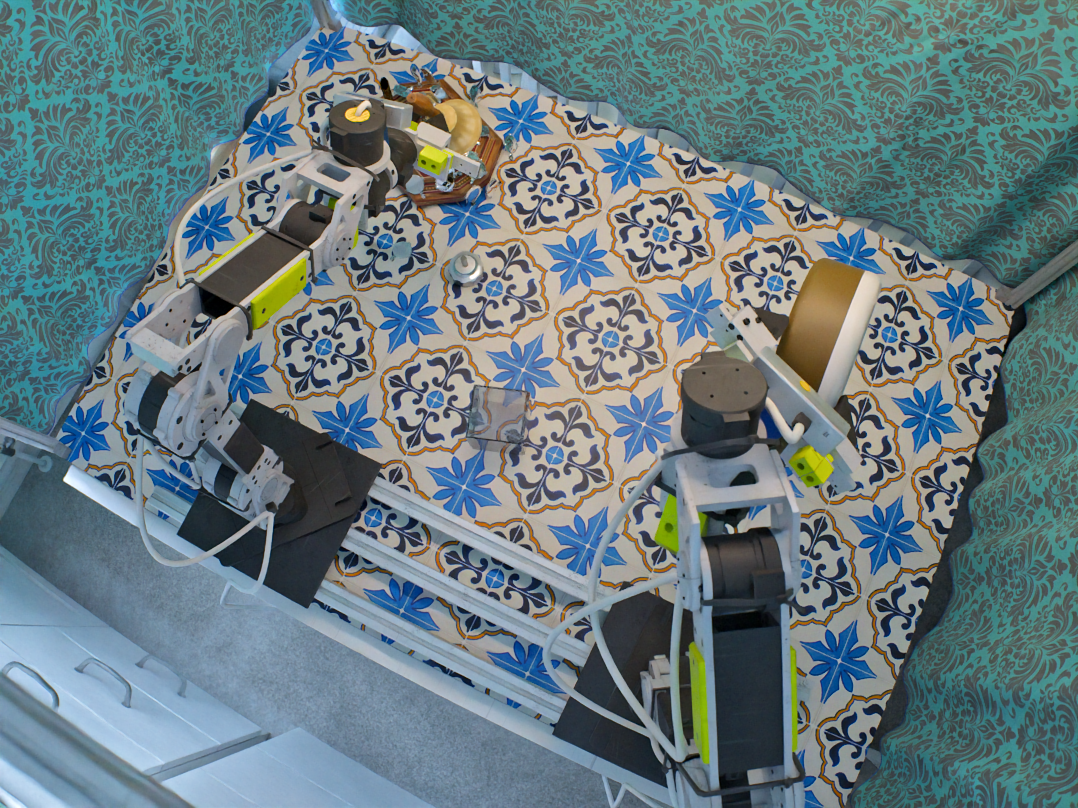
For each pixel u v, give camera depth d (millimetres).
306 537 1083
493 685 1030
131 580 1934
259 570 1071
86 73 945
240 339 733
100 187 1057
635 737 992
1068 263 1032
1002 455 1061
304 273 800
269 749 1510
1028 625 828
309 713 1839
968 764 787
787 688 548
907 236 1378
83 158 1003
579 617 649
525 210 1255
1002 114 909
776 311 1199
